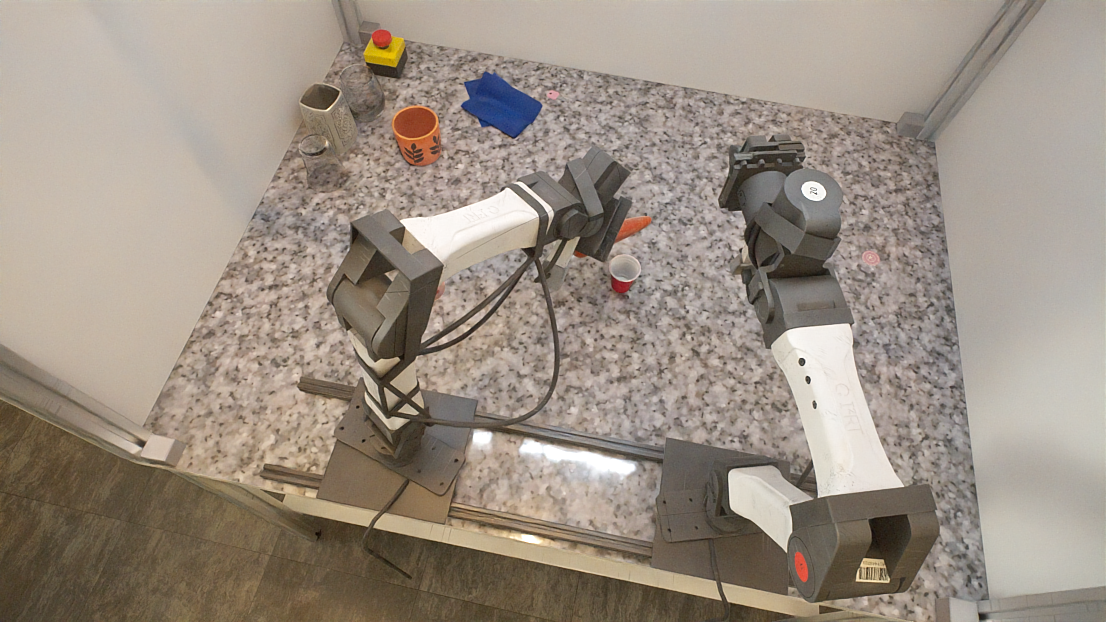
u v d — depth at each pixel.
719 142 1.343
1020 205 1.041
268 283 1.137
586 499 0.984
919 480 1.021
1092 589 0.720
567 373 1.081
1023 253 1.011
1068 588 0.803
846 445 0.568
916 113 1.358
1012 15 1.105
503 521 0.943
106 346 0.899
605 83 1.410
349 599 1.658
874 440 0.571
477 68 1.415
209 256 1.095
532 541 0.951
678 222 1.240
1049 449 0.878
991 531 0.964
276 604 1.645
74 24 0.754
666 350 1.109
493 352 1.093
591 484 0.995
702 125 1.363
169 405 1.025
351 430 0.981
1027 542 0.886
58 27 0.735
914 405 1.081
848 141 1.360
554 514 0.971
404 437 0.864
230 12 1.030
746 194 0.717
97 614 1.617
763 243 0.683
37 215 0.753
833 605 0.930
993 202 1.117
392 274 1.157
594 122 1.354
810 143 1.353
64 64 0.751
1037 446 0.902
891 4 1.169
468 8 1.345
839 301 0.635
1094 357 0.830
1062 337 0.893
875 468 0.557
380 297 0.643
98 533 1.707
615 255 1.198
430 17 1.382
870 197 1.291
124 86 0.845
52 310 0.799
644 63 1.382
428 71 1.403
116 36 0.817
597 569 1.502
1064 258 0.918
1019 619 0.820
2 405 1.858
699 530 0.934
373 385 0.761
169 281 1.005
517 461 1.007
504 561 1.718
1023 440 0.932
